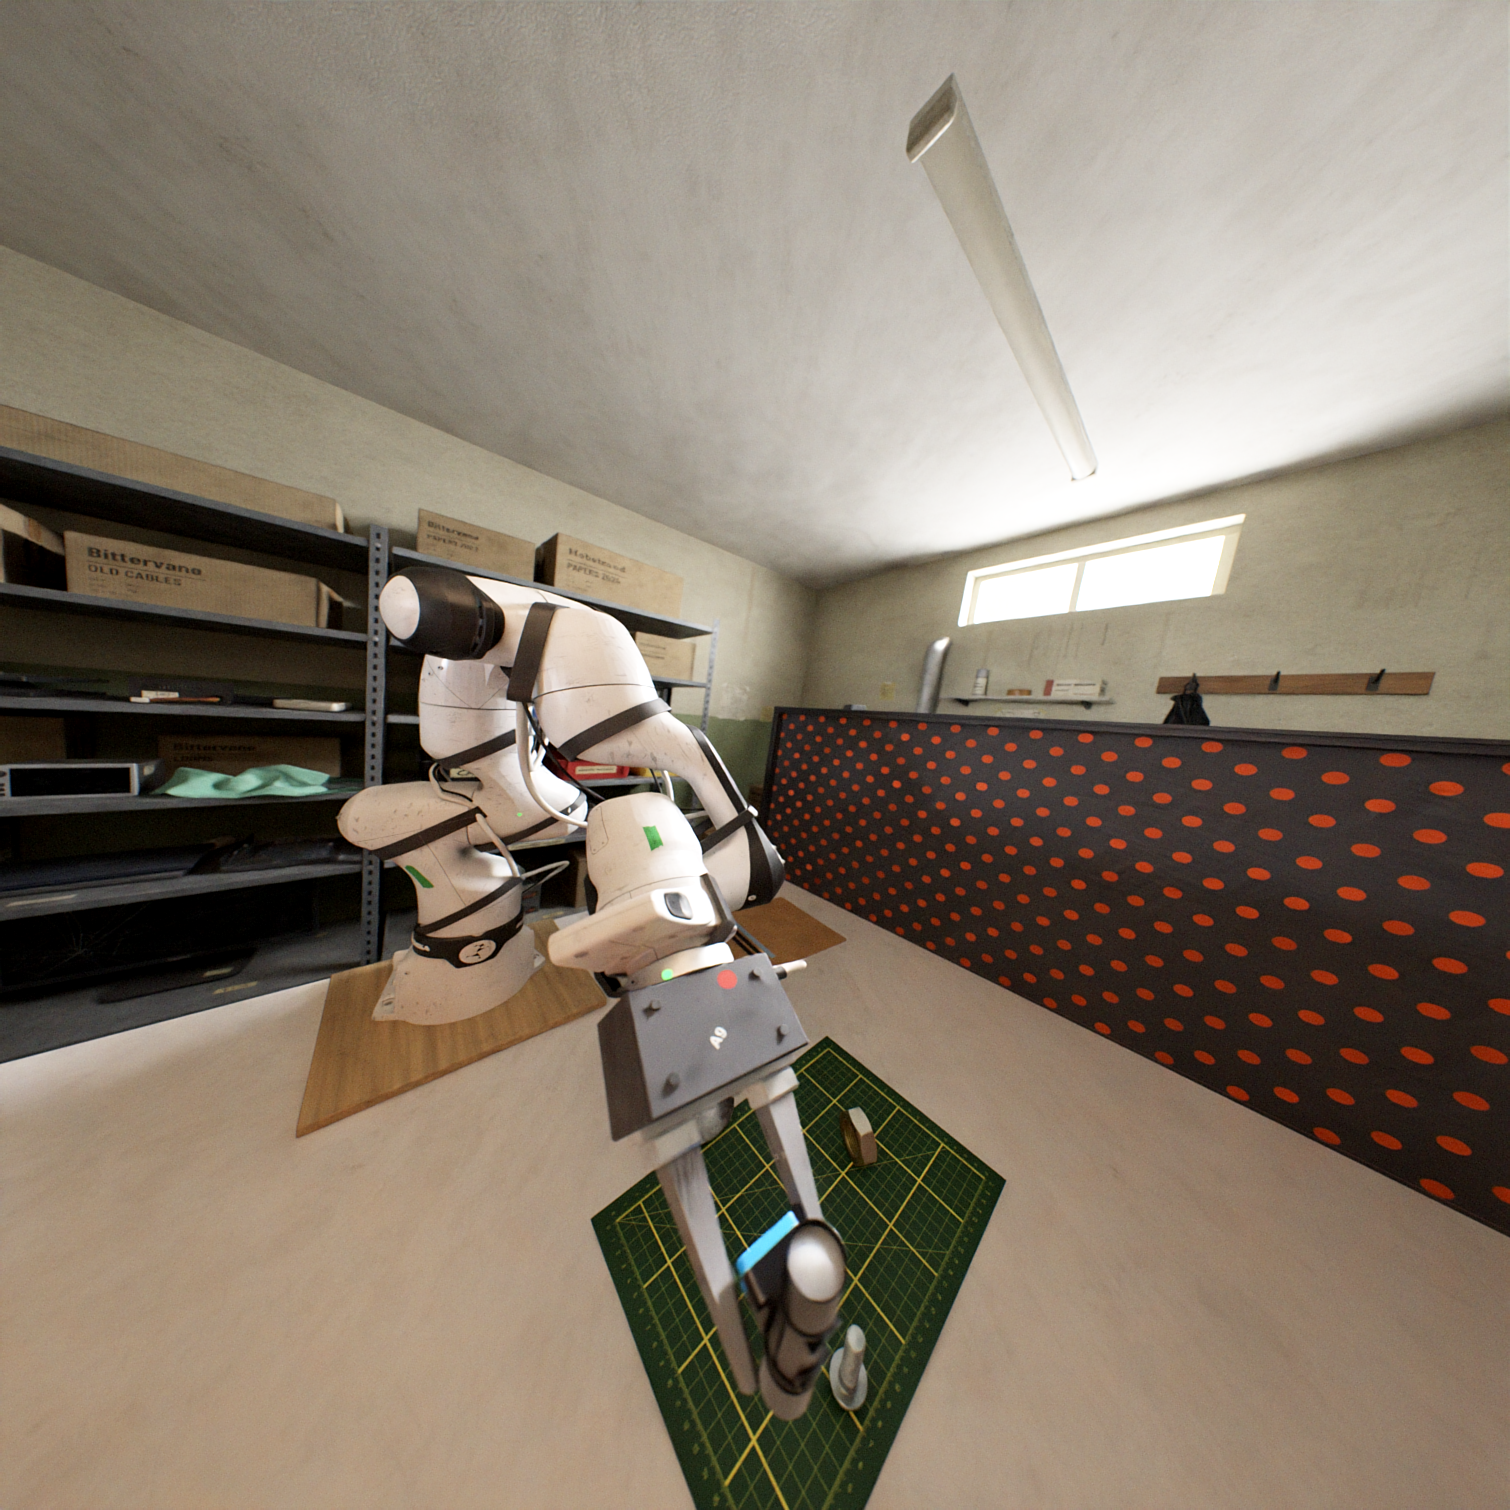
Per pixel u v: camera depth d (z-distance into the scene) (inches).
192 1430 8.67
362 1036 18.23
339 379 51.98
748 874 14.83
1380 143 25.35
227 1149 13.85
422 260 36.80
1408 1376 10.84
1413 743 15.57
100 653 45.61
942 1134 16.26
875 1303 11.34
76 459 34.86
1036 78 23.93
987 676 80.01
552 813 15.73
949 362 42.69
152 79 26.86
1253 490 57.28
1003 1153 15.81
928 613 92.94
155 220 35.29
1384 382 41.02
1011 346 38.88
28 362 40.26
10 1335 9.69
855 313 38.41
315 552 49.10
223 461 48.66
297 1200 12.64
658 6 22.51
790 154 27.98
